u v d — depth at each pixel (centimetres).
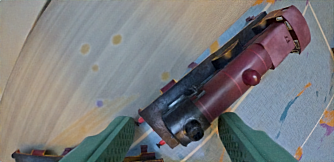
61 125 11.4
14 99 10.4
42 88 10.8
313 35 14.8
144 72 12.2
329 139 18.2
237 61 9.8
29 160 9.9
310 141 17.0
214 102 9.2
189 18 12.2
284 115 15.2
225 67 10.1
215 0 12.4
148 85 12.3
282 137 15.6
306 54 14.9
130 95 12.2
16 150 10.1
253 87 14.0
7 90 10.1
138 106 12.4
